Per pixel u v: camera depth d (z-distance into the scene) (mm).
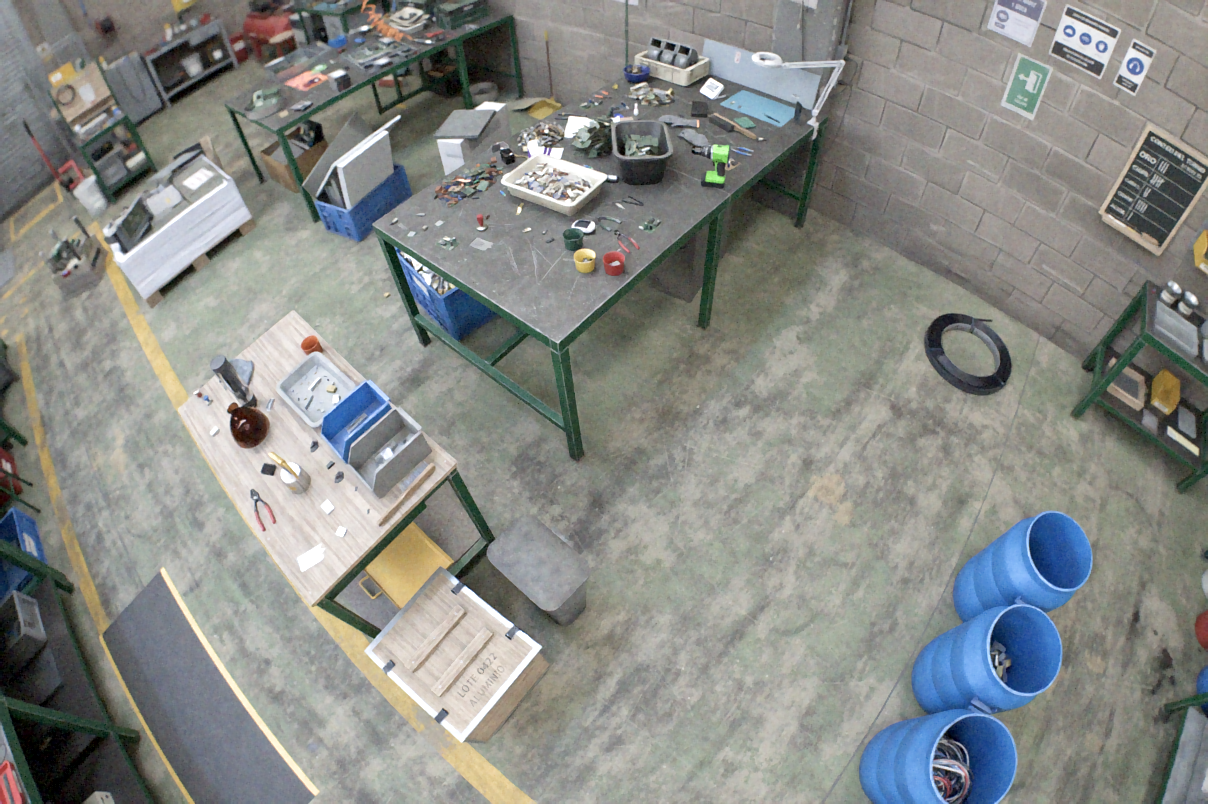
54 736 1564
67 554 2388
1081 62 2044
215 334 3345
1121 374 2745
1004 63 2344
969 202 3052
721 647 2269
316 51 3991
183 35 5508
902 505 2613
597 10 3814
